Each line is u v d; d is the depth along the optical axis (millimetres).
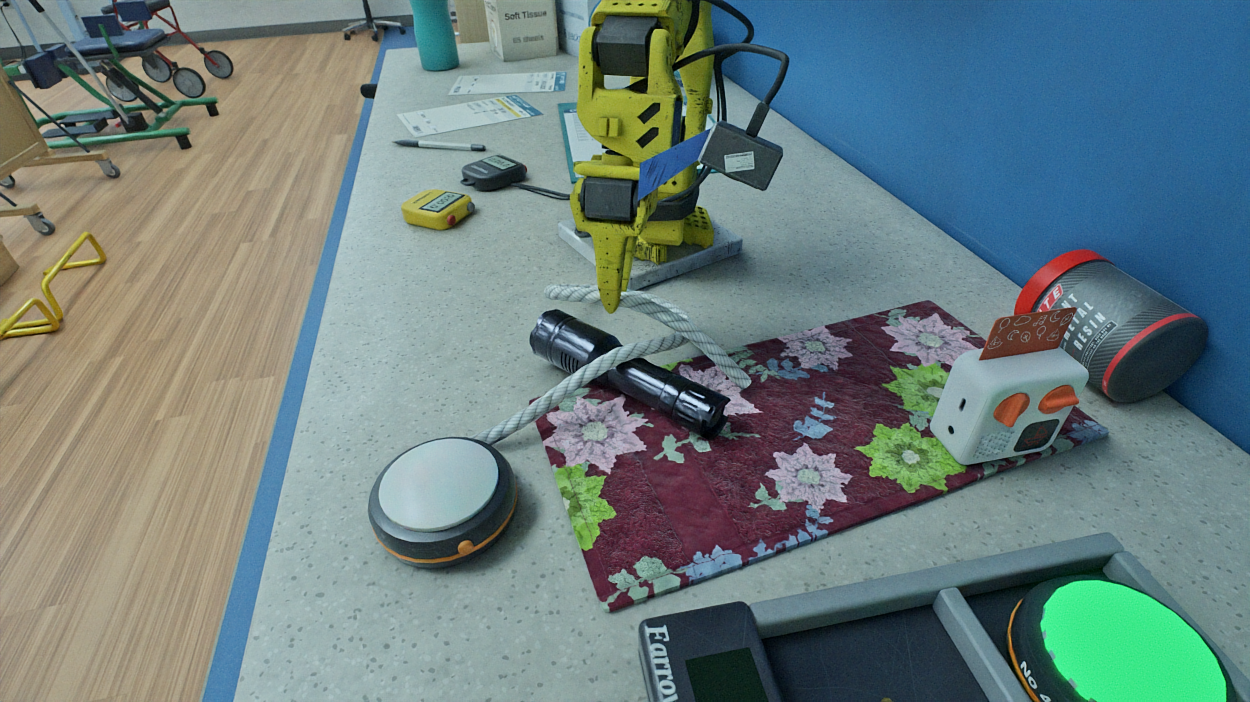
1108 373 425
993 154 584
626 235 396
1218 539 359
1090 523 370
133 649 1254
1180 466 403
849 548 361
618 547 360
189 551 1436
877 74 730
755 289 579
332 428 446
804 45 875
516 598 340
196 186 3118
